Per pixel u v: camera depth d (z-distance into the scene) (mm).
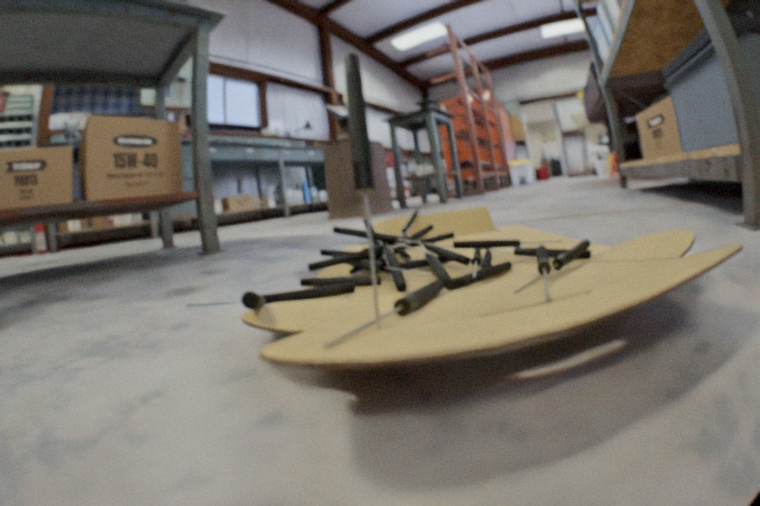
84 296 354
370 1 4959
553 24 5030
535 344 158
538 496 53
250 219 3953
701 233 226
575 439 72
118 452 72
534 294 167
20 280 444
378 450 98
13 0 255
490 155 3535
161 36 862
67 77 782
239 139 3672
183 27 802
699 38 235
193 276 516
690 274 70
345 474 84
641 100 1410
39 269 663
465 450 88
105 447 72
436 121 2650
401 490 73
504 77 7427
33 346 144
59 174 506
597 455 59
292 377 166
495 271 296
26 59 532
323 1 4917
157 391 136
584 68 5983
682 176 399
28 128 1429
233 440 103
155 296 373
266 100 4093
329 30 5355
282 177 3486
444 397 129
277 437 108
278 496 71
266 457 94
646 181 1232
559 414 91
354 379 160
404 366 168
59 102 815
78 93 892
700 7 162
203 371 170
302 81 4684
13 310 219
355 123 178
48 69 678
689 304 117
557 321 85
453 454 88
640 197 685
